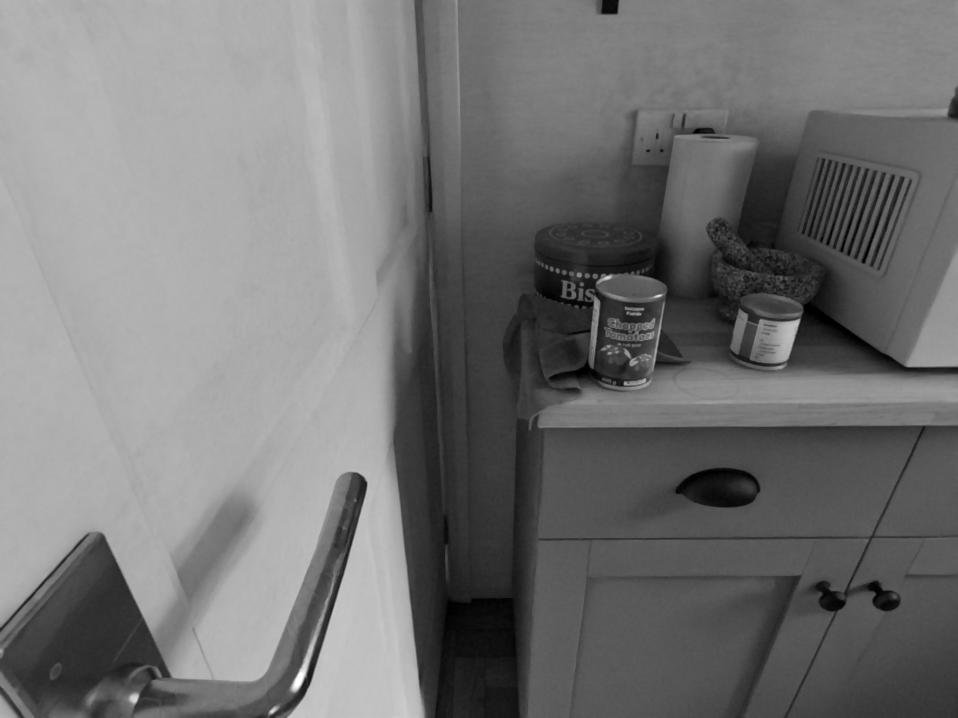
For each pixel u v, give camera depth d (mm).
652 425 577
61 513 156
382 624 650
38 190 160
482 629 1305
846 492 651
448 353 1026
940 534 686
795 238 802
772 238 807
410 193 782
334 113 407
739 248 686
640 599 756
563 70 809
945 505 662
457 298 971
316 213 388
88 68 170
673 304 805
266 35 296
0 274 136
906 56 801
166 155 209
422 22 779
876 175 633
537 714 880
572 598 743
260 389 294
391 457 638
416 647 902
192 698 171
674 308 791
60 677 150
